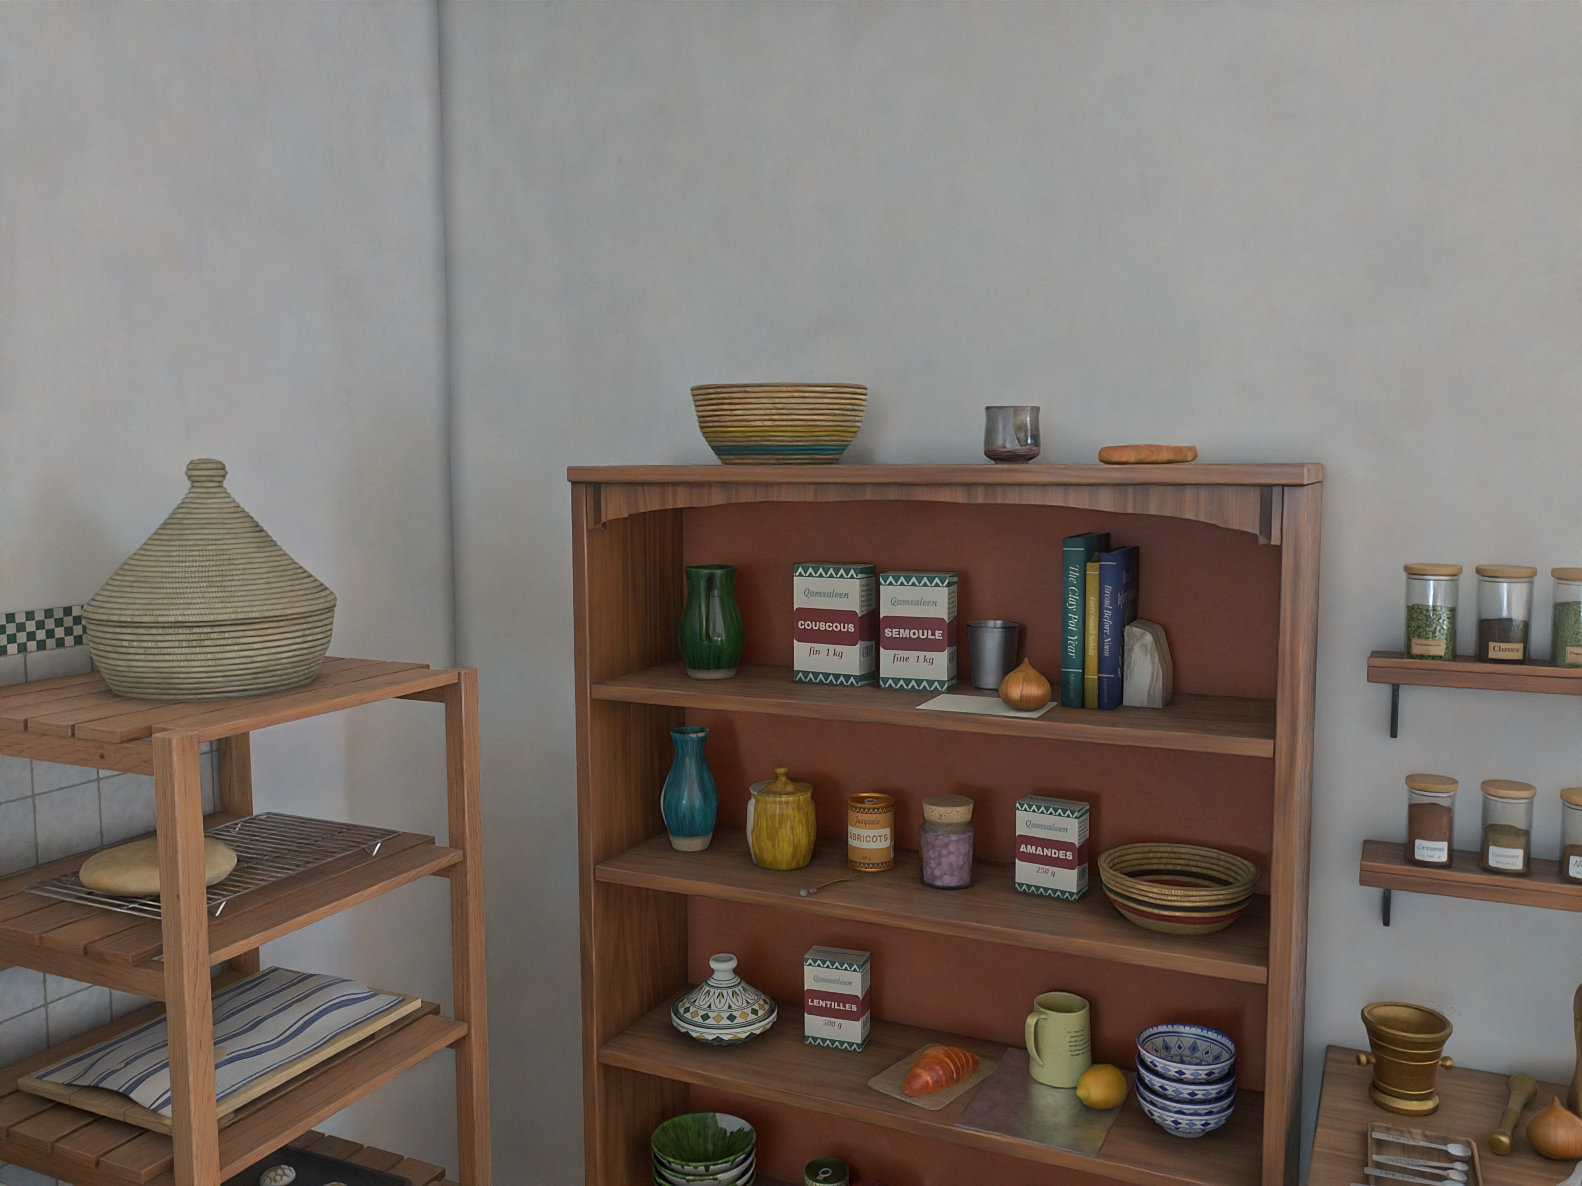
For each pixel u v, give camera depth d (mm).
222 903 1622
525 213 2462
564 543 2490
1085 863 1982
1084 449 2057
